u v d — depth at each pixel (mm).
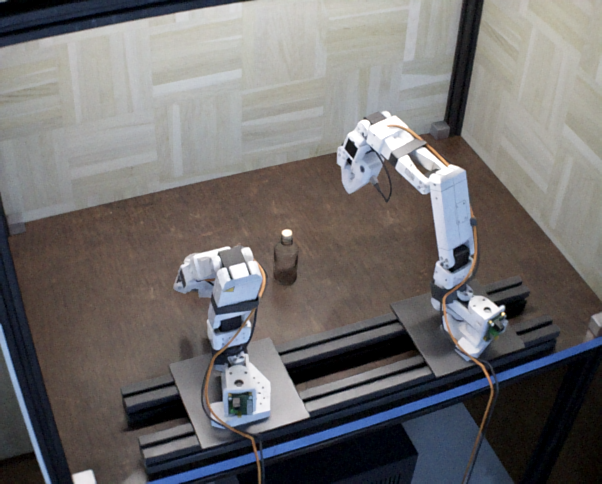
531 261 1569
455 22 1673
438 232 1289
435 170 1292
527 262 1567
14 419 2074
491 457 1981
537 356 1406
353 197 1674
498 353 1347
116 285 1478
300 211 1638
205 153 1648
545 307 1487
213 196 1657
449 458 1976
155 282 1488
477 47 1692
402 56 1679
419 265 1549
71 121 1485
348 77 1662
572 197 1519
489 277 1535
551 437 1666
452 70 1747
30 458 2173
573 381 1555
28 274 1485
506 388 2427
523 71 1567
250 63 1556
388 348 1401
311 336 1365
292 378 1354
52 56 1390
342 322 1443
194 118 1586
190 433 1225
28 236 1554
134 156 1588
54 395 1302
